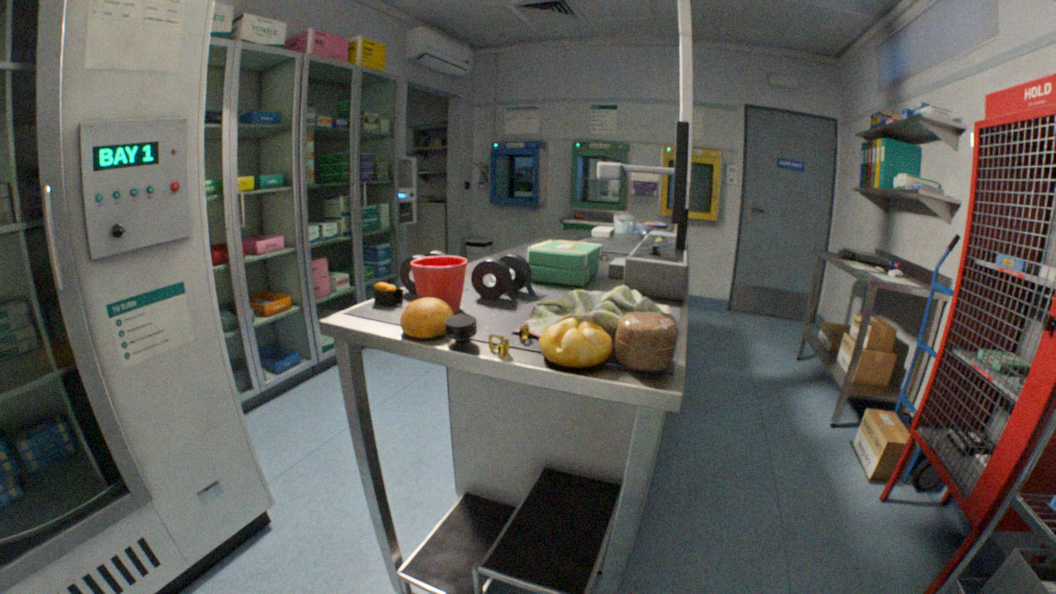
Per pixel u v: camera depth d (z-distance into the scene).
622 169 1.517
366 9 2.523
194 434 0.902
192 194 0.832
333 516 1.304
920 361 1.513
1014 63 0.715
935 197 1.299
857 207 2.642
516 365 0.582
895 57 1.699
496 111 4.243
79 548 0.514
